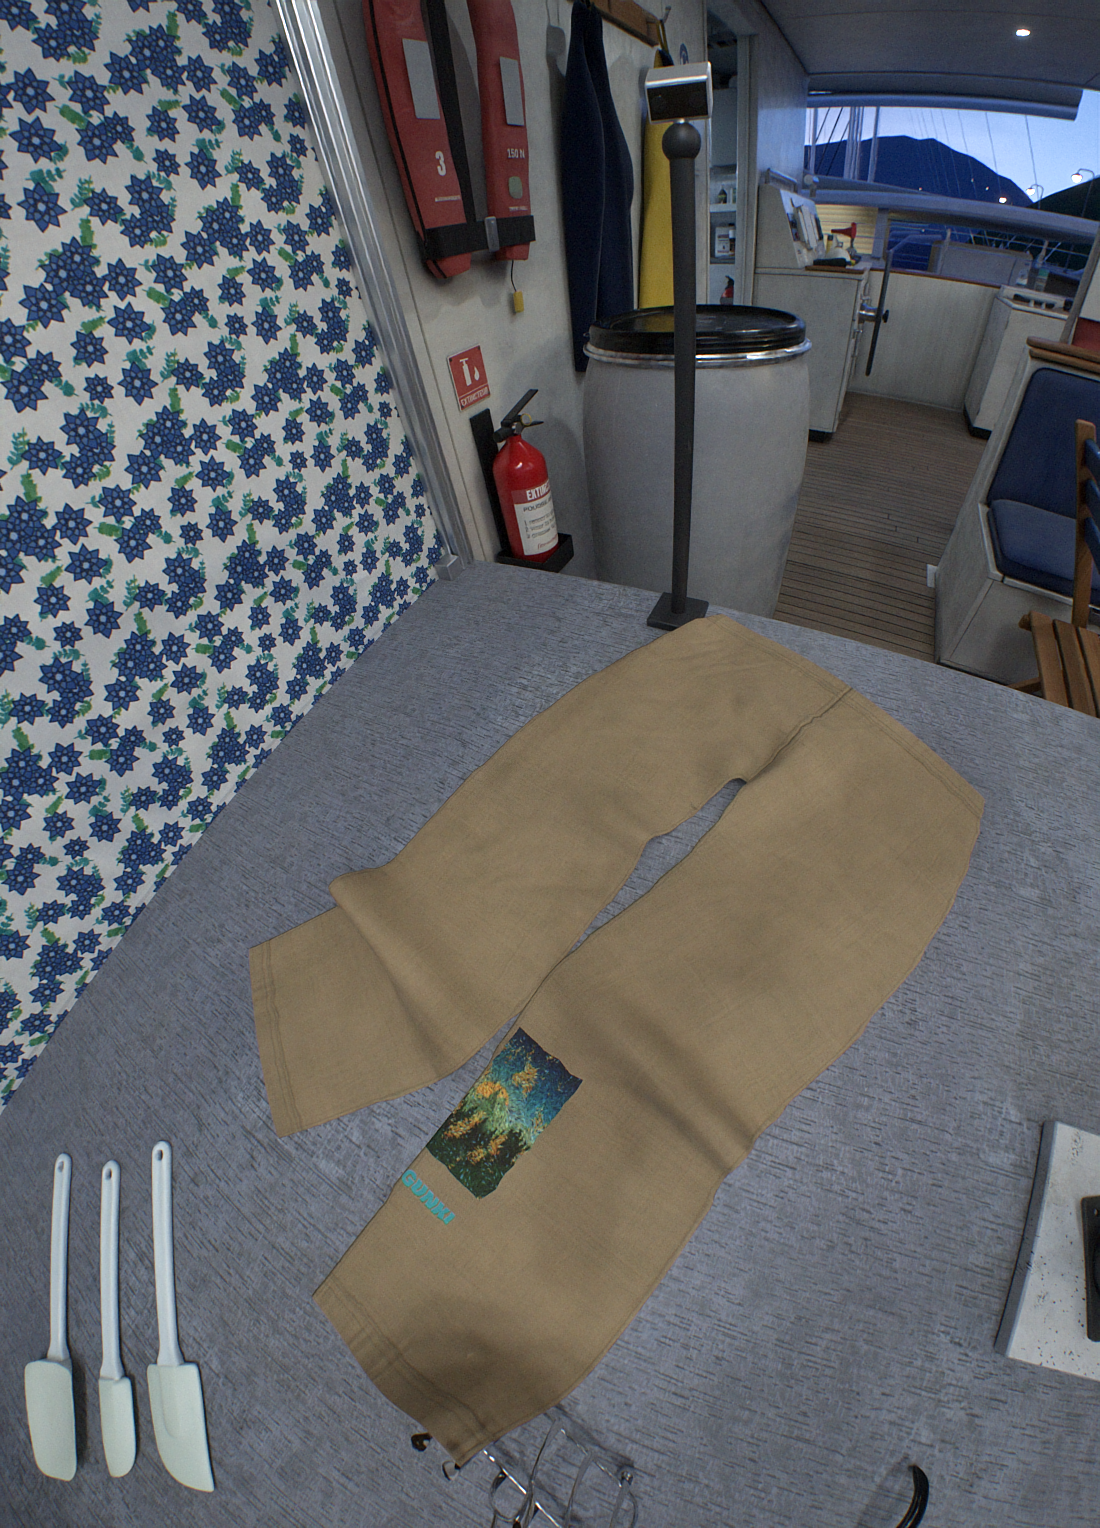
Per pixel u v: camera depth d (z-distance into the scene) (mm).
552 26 511
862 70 1514
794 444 813
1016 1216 204
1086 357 857
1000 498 1194
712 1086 285
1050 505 1113
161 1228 253
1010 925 316
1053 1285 165
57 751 329
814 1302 205
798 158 1993
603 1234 248
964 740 422
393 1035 342
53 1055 345
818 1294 207
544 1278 235
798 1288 212
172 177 227
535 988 352
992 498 1210
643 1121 286
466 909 397
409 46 342
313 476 468
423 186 485
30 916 329
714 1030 316
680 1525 135
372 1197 274
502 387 868
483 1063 326
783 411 750
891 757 422
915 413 2752
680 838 412
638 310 881
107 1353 191
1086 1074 241
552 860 414
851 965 325
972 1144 238
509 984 356
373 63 348
